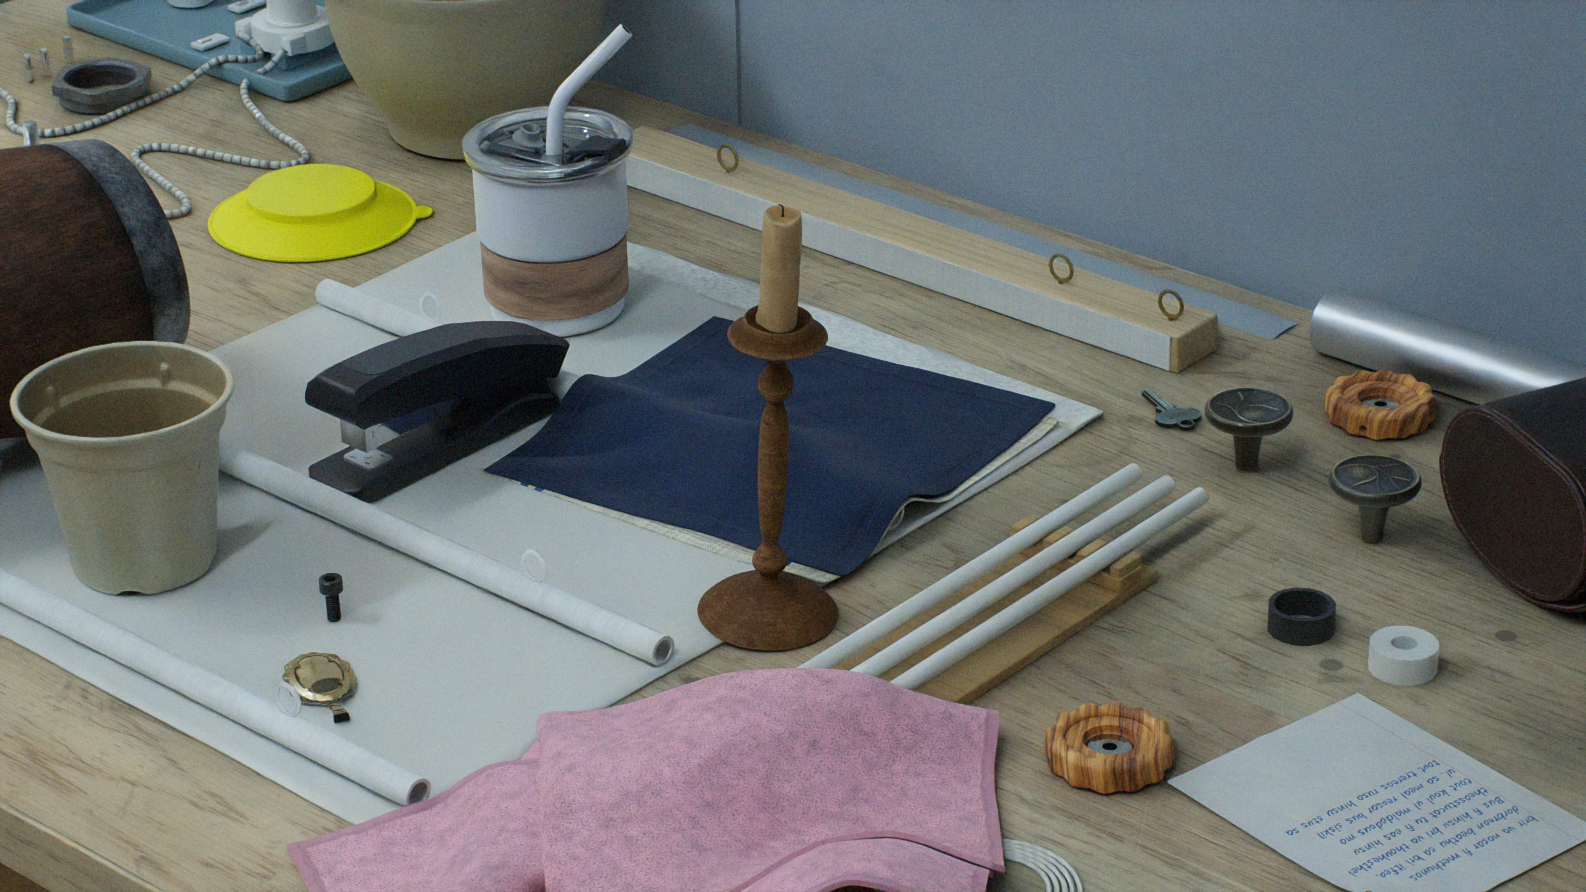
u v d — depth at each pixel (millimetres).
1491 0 1674
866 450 1659
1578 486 1487
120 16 2177
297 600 1553
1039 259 1806
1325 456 1658
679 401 1703
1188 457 1659
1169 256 1860
